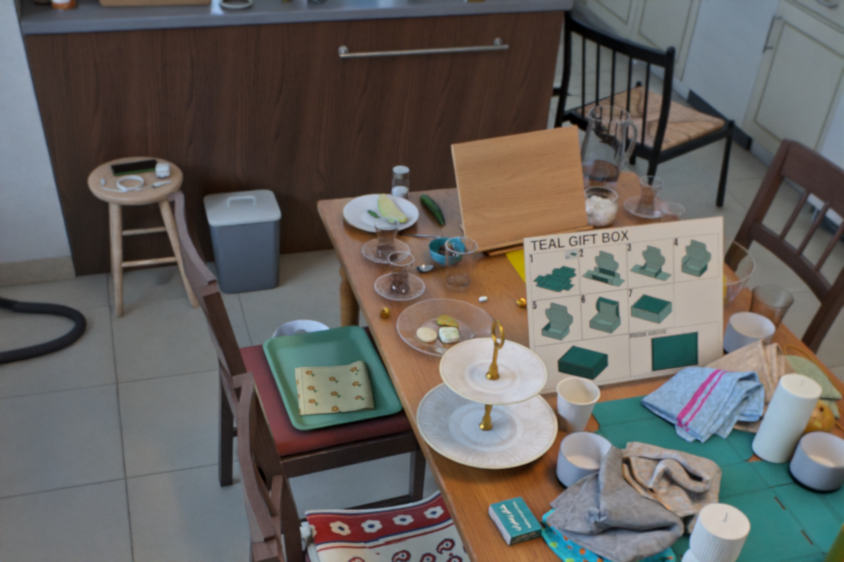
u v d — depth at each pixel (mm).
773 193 2507
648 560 1484
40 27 2821
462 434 1698
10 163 3081
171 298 3342
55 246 3316
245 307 3323
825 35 3802
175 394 2947
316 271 3523
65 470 2671
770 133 4222
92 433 2793
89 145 3115
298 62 3129
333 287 3447
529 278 1746
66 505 2571
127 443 2768
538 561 1514
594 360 1823
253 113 3201
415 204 2390
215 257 3330
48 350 3047
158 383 2983
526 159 2210
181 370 3038
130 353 3092
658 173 4288
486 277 2147
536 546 1538
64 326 3185
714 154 4471
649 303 1826
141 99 3064
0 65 2877
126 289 3370
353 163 3430
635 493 1536
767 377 1782
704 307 1862
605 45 3420
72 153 3117
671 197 4117
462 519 1575
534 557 1520
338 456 2182
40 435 2775
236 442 2795
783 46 4053
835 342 3342
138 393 2941
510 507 1571
